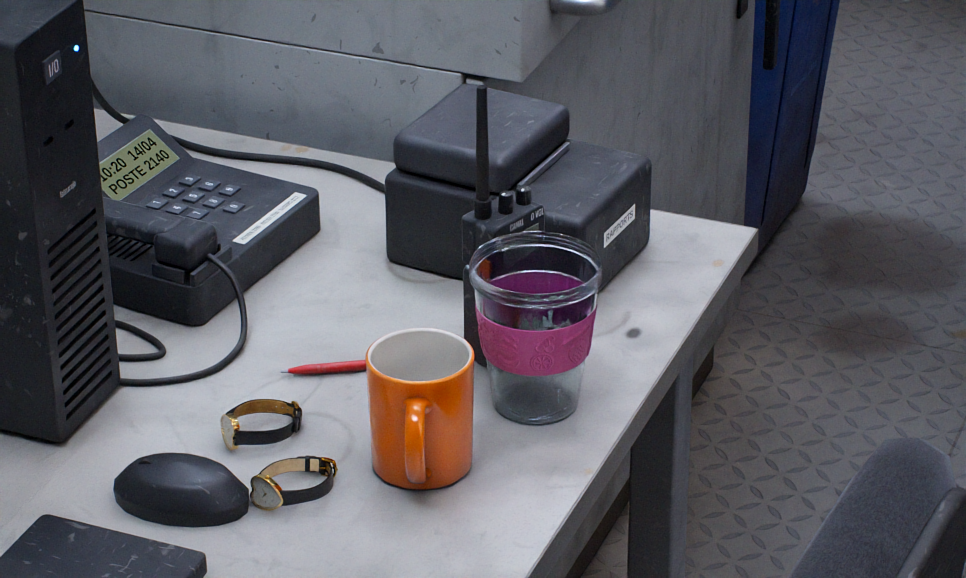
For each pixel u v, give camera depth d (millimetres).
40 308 1846
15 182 1798
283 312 2086
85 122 1852
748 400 3358
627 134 2747
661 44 2806
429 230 2118
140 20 2414
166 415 1949
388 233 2142
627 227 2127
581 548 2873
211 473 1821
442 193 2095
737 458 3236
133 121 2238
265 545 1798
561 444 1910
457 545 1796
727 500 3153
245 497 1826
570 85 2534
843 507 1520
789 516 3122
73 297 1891
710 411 3334
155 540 1780
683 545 2360
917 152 3997
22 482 1870
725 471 3210
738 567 3030
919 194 3872
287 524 1820
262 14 2356
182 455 1841
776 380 3401
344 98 2364
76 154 1848
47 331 1856
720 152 3129
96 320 1928
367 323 2070
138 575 1744
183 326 2067
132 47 2432
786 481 3190
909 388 3381
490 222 1945
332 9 2324
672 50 2850
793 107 3591
